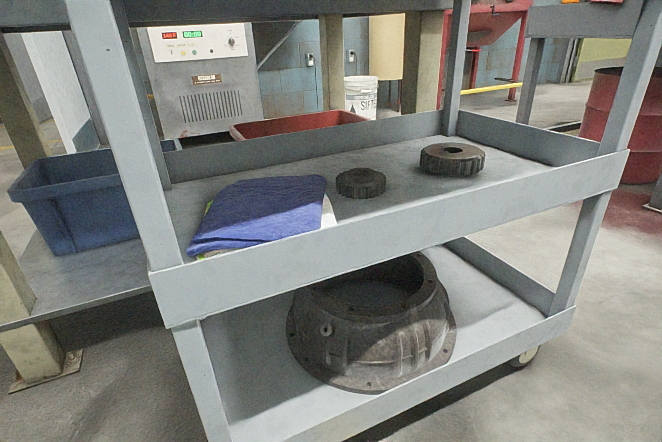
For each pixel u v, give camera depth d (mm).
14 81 1135
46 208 1011
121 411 853
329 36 1472
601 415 793
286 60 3277
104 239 1115
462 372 722
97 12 279
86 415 848
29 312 859
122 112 312
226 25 2450
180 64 2459
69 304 889
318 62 3401
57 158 1230
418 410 822
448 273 1052
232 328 897
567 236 1434
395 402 666
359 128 923
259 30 3088
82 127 2515
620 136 627
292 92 3415
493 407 820
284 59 3266
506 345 752
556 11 1735
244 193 612
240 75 2640
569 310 805
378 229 479
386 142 974
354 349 711
